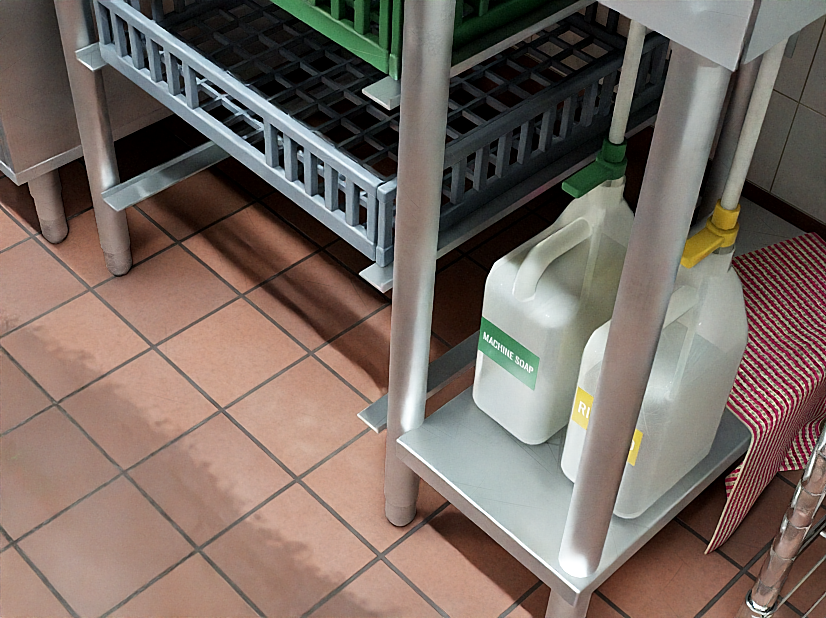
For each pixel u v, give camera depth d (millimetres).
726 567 1427
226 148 1332
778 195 1686
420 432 1309
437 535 1441
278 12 1794
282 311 1700
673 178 836
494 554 1426
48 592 1365
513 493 1256
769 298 1480
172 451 1515
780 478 1525
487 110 2057
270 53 1465
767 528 1470
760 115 1004
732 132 1538
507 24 1140
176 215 1838
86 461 1499
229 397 1583
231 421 1554
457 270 1777
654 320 935
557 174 1323
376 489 1486
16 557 1396
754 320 1451
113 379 1597
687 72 779
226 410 1566
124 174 1904
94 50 1470
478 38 1117
